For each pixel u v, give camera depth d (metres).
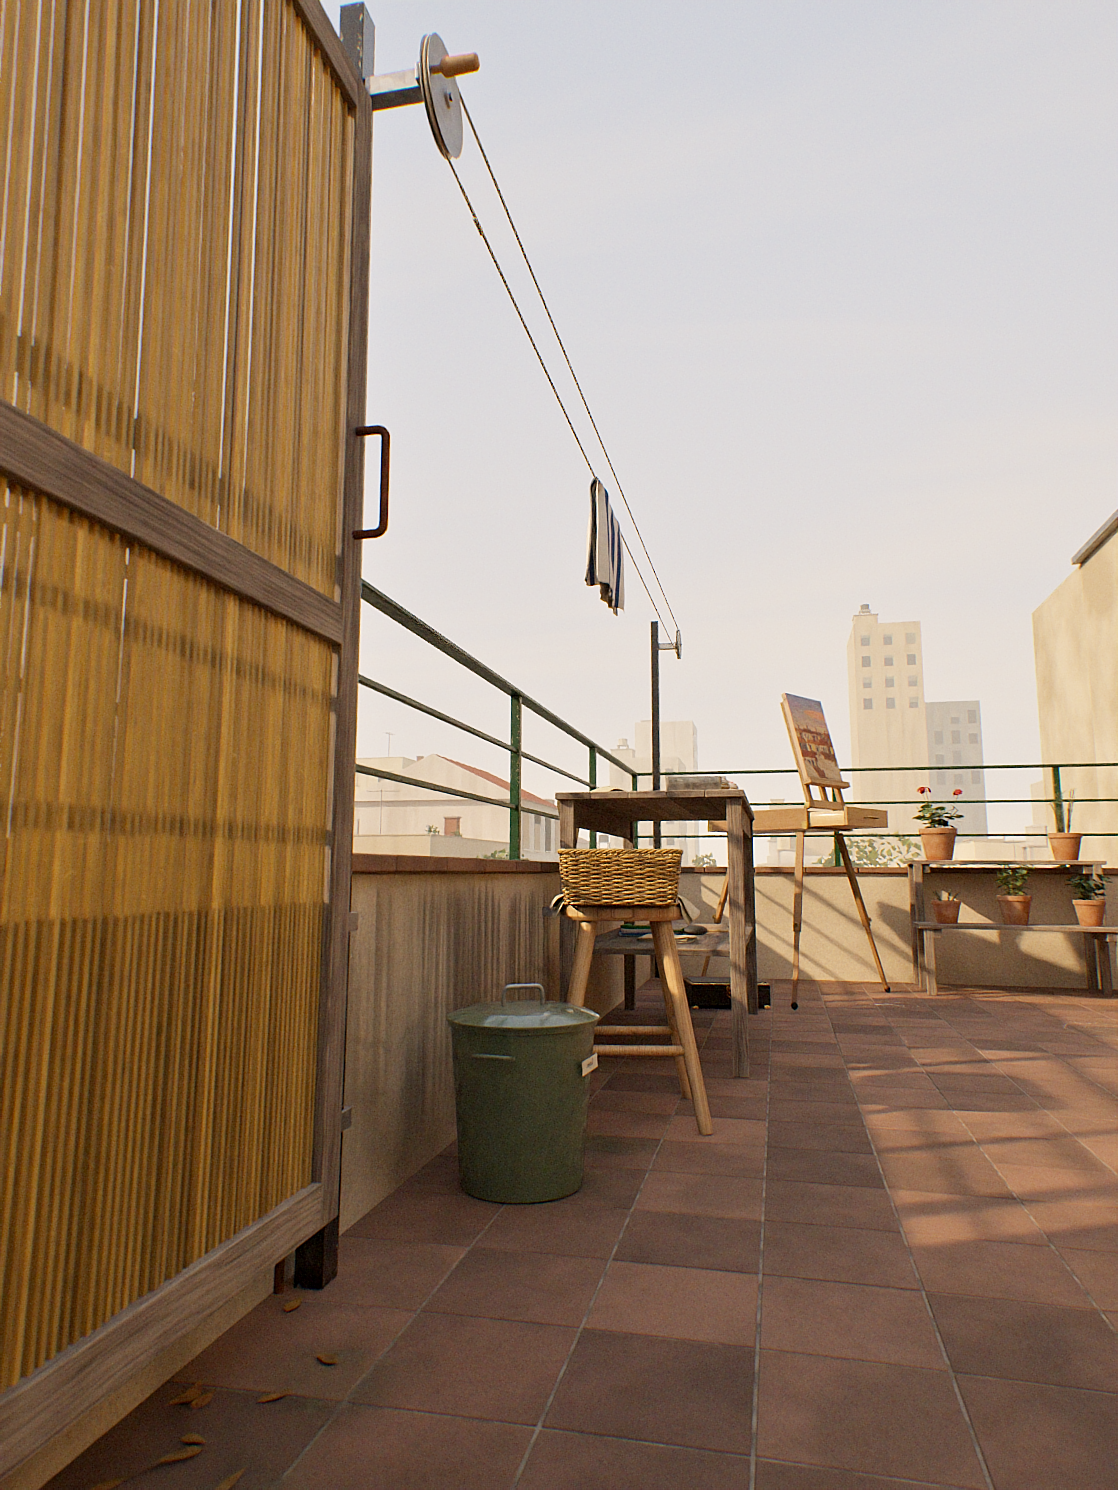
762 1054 2.766
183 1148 0.863
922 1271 1.279
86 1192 0.747
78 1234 0.742
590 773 3.948
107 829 0.779
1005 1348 1.080
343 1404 0.963
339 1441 0.900
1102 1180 1.667
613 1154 1.787
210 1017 0.909
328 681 1.168
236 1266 0.925
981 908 4.580
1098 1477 0.858
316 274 1.175
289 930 1.061
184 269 0.907
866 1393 0.983
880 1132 1.949
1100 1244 1.382
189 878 0.884
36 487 0.706
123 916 0.791
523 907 2.444
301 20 1.160
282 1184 1.035
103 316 0.799
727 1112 2.100
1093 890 4.103
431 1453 0.881
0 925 0.675
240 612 0.984
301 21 1.160
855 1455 0.881
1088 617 7.365
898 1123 2.021
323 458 1.176
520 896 2.419
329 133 1.229
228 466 0.964
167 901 0.855
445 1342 1.082
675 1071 2.526
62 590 0.737
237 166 1.006
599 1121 2.020
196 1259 0.880
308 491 1.134
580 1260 1.304
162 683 0.852
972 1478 0.852
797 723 4.091
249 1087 0.975
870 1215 1.482
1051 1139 1.919
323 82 1.219
